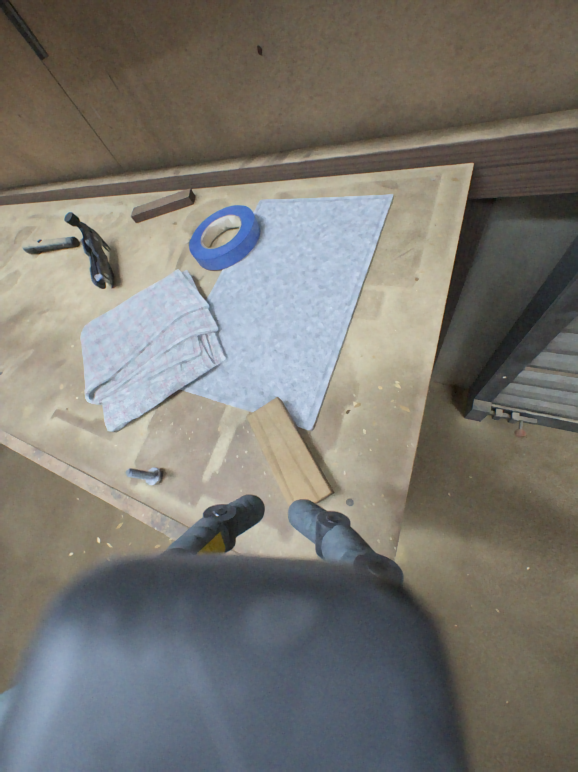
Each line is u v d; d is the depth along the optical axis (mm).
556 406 864
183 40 442
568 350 652
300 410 339
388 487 283
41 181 853
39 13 474
